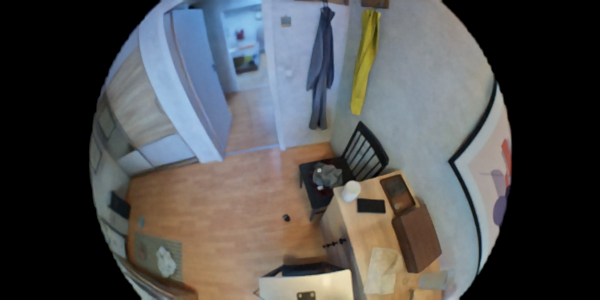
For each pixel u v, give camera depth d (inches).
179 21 22.39
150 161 59.64
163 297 15.34
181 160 67.40
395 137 30.05
